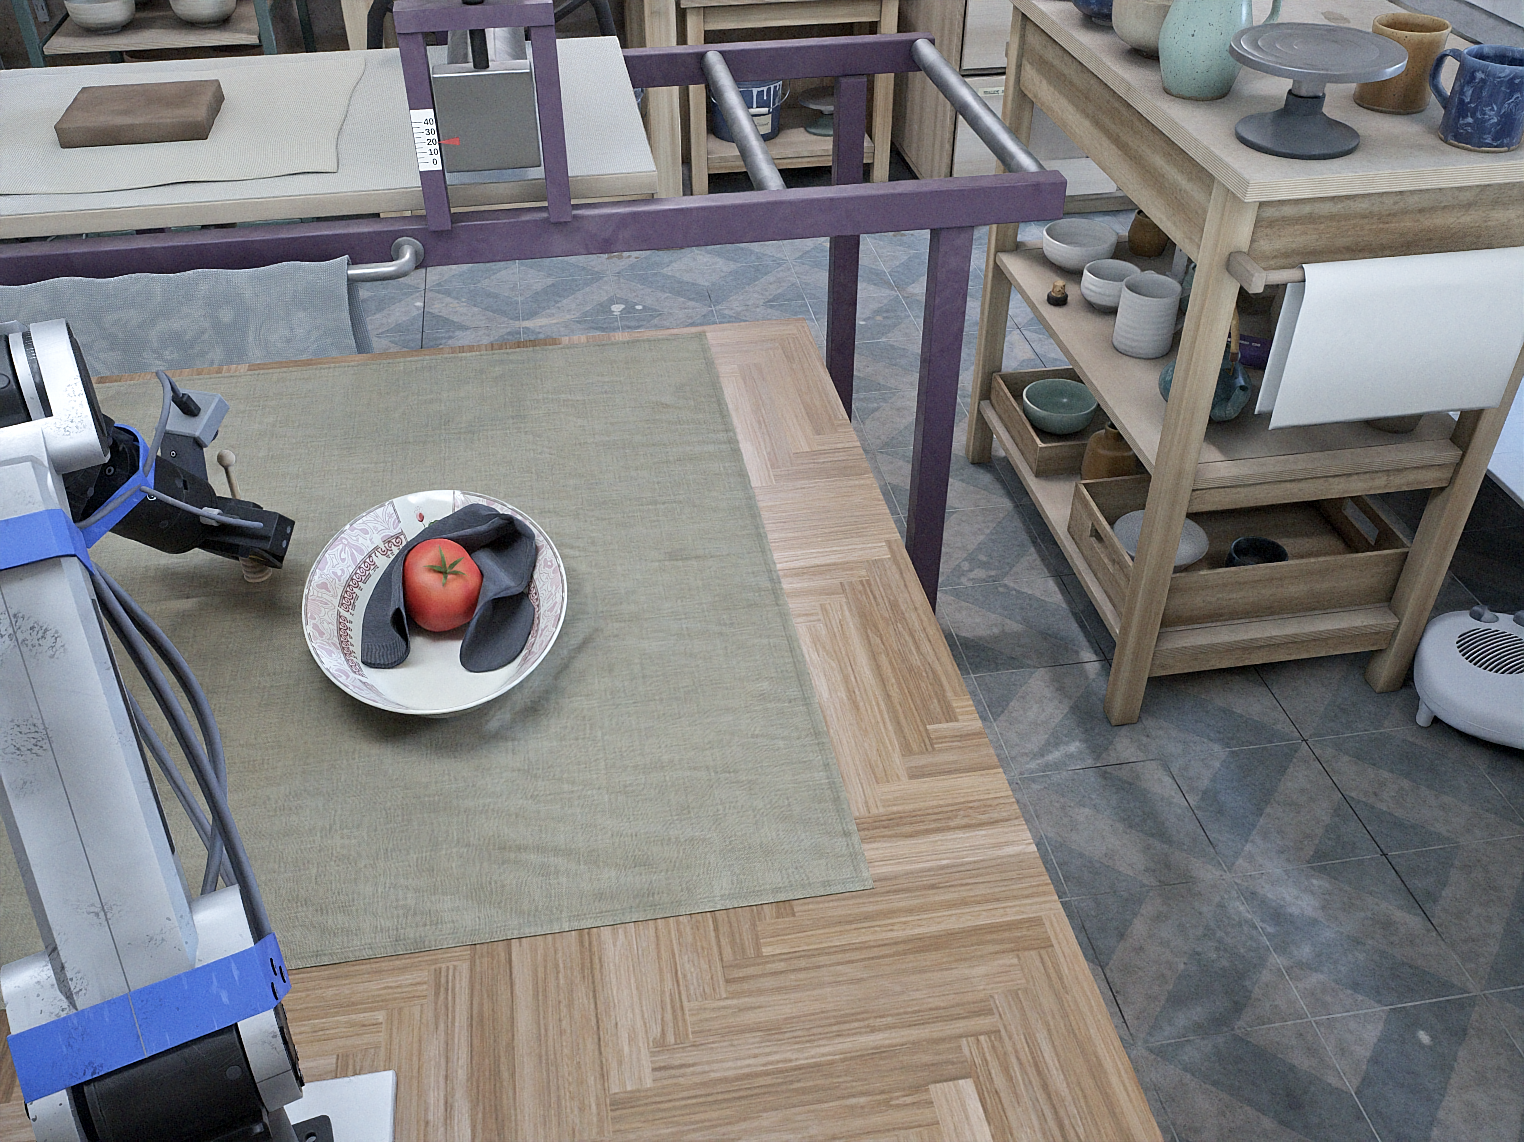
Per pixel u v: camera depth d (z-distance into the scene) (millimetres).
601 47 1783
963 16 3083
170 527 880
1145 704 2022
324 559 958
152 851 526
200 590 1001
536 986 726
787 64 1891
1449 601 2210
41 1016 513
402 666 919
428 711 830
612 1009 715
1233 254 1524
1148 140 1687
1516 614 1998
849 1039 699
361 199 1403
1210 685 2054
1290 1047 1563
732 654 939
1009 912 763
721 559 1027
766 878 782
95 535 817
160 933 526
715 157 3489
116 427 861
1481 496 2449
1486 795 1871
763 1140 656
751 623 966
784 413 1198
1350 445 1791
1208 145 1481
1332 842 1806
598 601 987
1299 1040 1570
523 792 838
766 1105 670
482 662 918
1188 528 2037
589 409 1205
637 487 1105
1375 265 1506
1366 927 1696
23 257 1348
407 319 3039
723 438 1164
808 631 960
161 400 1223
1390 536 1978
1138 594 1839
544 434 1172
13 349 555
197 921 539
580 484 1109
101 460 551
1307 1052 1557
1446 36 1512
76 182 1418
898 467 2541
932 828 813
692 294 3127
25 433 538
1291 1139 1473
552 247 1431
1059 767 1920
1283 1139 1474
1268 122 1480
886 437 2625
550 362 1274
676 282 3178
